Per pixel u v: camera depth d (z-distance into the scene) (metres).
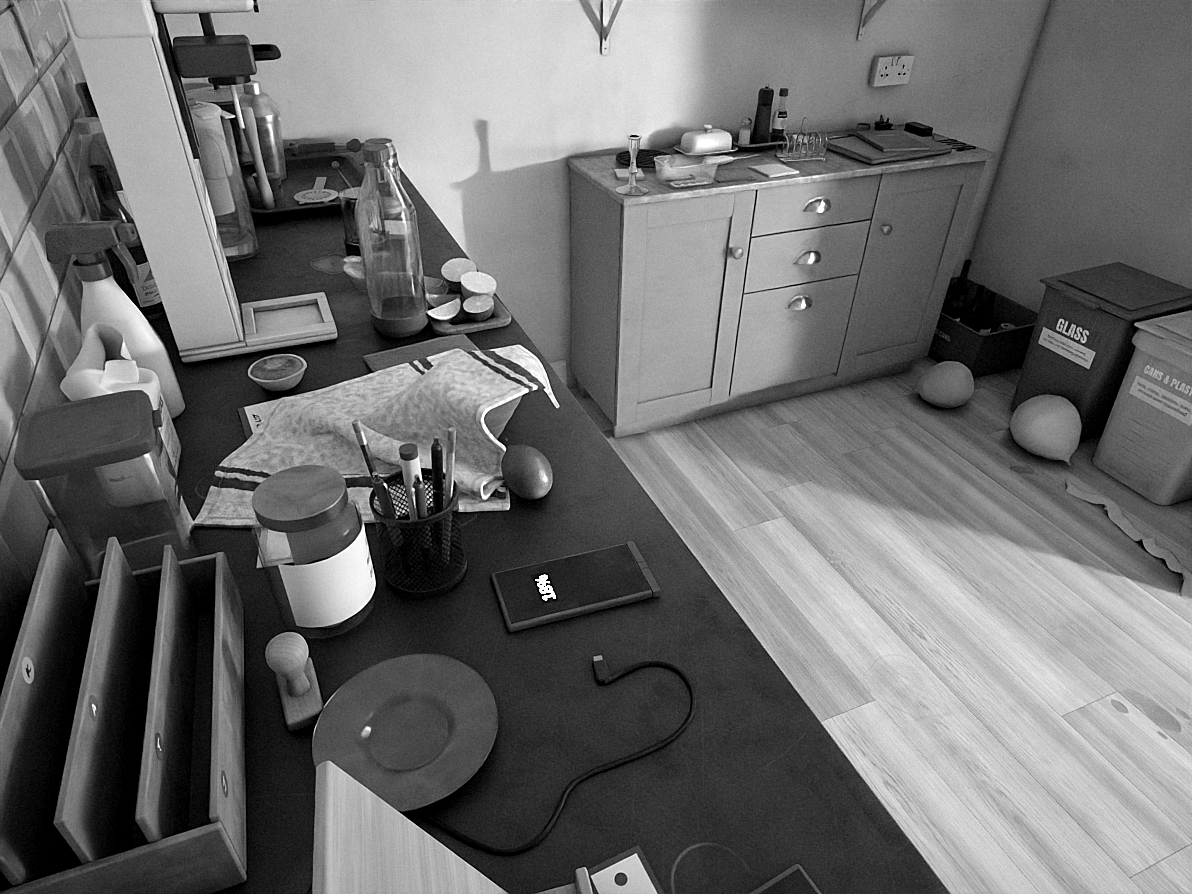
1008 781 1.594
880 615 1.956
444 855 0.450
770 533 2.203
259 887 0.531
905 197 2.451
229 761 0.553
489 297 1.225
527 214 2.401
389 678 0.654
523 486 0.844
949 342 2.948
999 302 3.082
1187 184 2.458
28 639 0.536
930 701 1.749
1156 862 1.466
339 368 1.109
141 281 1.186
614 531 0.832
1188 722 1.717
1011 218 3.055
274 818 0.570
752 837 0.564
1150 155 2.539
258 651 0.694
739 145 2.410
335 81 2.002
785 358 2.617
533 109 2.236
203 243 1.034
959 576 2.074
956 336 2.908
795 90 2.533
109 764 0.533
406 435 0.927
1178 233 2.512
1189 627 1.942
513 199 2.357
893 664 1.832
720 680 0.676
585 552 0.792
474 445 0.906
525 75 2.177
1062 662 1.845
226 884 0.527
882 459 2.505
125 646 0.613
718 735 0.631
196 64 0.941
